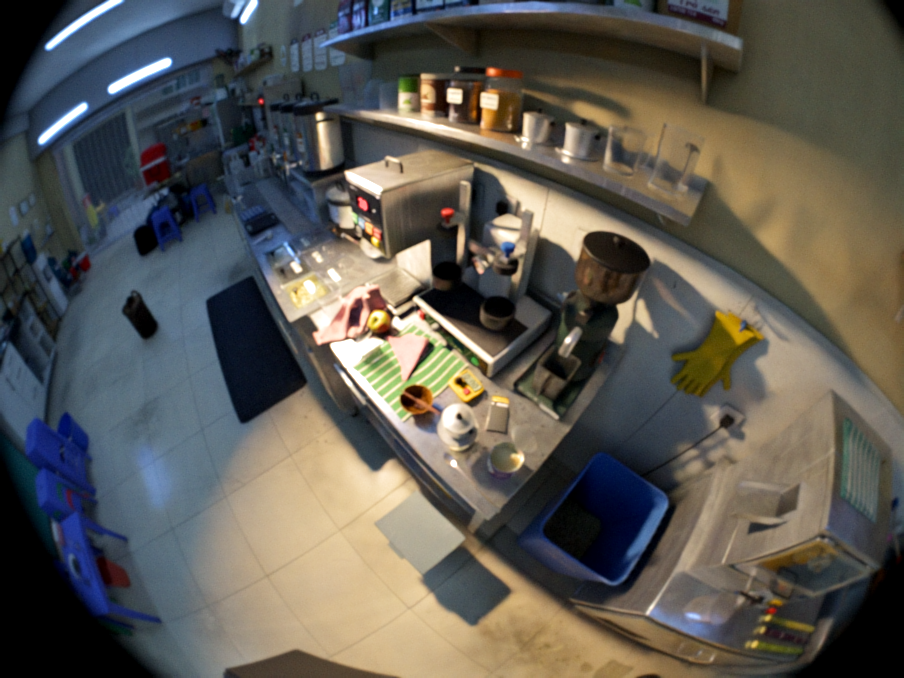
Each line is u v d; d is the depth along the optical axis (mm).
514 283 812
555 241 897
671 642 375
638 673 469
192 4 1620
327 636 648
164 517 793
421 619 811
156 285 2202
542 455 704
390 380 846
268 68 2143
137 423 1146
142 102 3776
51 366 921
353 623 738
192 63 2577
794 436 422
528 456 701
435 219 924
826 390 402
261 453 1310
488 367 830
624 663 547
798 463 348
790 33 211
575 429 1239
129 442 1016
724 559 357
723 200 513
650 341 798
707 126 465
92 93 1218
